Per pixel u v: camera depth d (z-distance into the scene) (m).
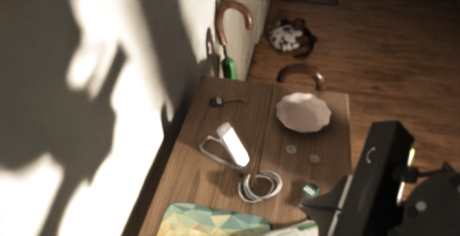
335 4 2.656
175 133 0.775
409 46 2.280
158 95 0.635
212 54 1.037
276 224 0.561
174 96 0.730
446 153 1.668
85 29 0.382
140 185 0.610
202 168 0.637
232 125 0.710
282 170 0.634
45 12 0.317
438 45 2.287
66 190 0.389
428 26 2.447
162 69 0.636
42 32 0.316
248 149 0.667
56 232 0.382
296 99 0.744
